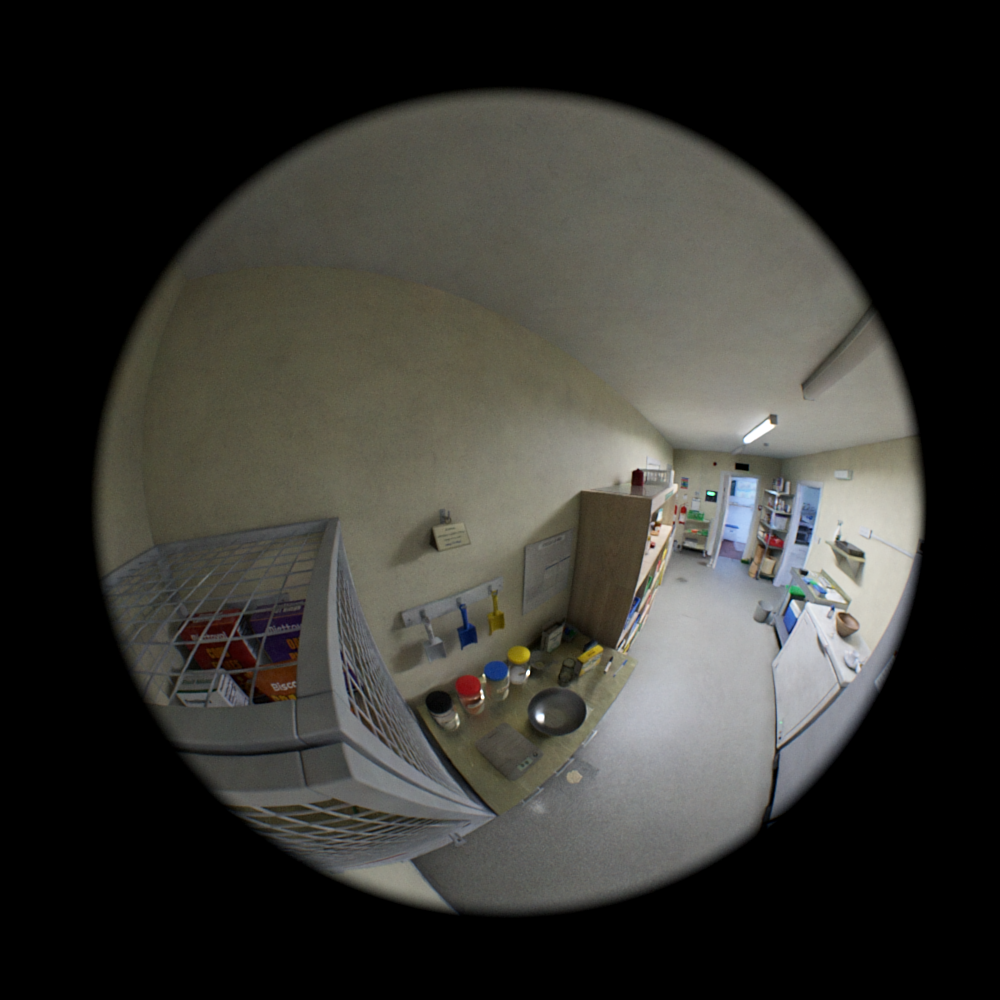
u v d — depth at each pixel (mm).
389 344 407
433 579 602
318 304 245
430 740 588
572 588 1192
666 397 1248
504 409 693
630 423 1595
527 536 859
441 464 576
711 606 2031
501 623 763
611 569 993
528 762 387
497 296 501
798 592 960
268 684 136
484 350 599
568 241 254
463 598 664
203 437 135
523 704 672
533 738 499
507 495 757
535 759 398
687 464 3973
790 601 1029
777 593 1605
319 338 284
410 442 507
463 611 625
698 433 2160
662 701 1019
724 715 590
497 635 829
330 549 228
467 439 619
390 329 395
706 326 401
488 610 772
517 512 801
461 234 238
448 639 660
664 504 1951
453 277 394
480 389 618
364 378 392
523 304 544
